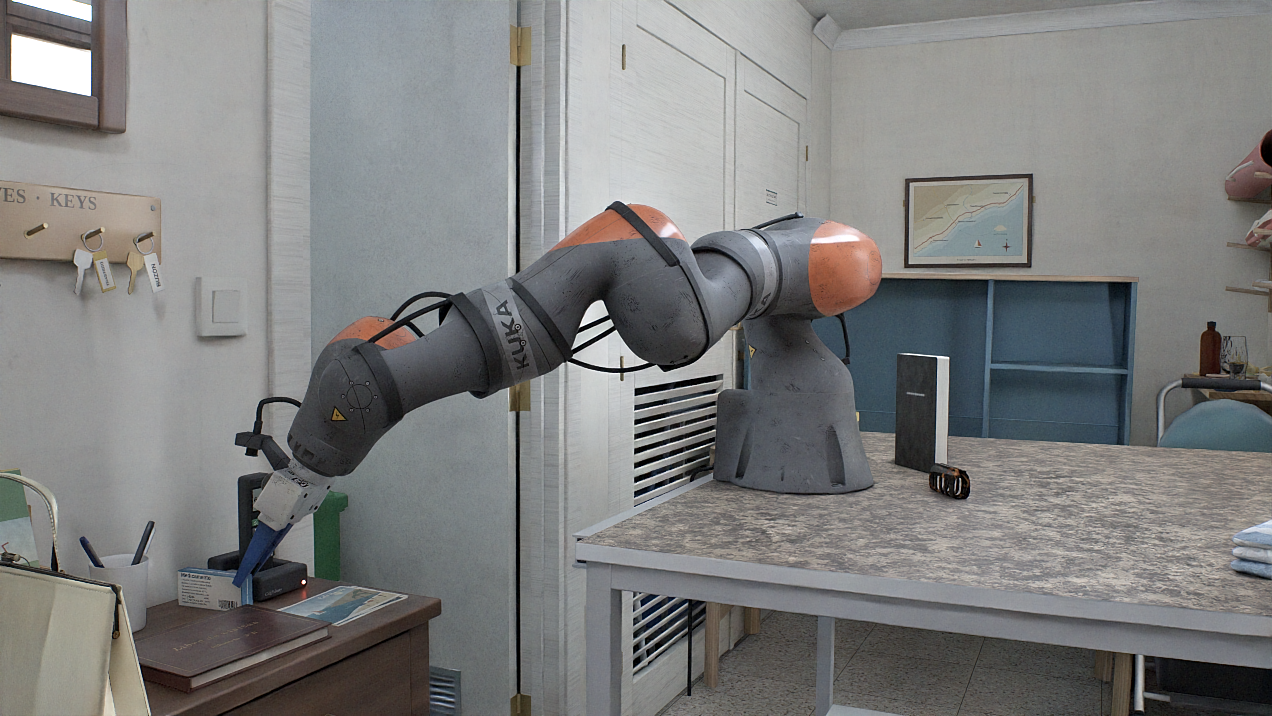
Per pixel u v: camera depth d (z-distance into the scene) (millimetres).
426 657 1346
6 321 1124
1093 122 4049
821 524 1352
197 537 1384
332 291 2508
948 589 1058
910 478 1720
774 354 1625
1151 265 3979
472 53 2318
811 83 4208
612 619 1243
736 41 3348
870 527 1334
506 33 2280
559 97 2274
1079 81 4064
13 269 1130
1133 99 3980
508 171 2293
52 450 1181
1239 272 3842
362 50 2442
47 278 1170
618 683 1264
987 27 4189
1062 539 1261
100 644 801
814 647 3497
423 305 2400
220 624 1174
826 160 4459
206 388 1393
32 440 1157
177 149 1336
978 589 1045
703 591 1185
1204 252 3893
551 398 2315
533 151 2295
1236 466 1844
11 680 838
